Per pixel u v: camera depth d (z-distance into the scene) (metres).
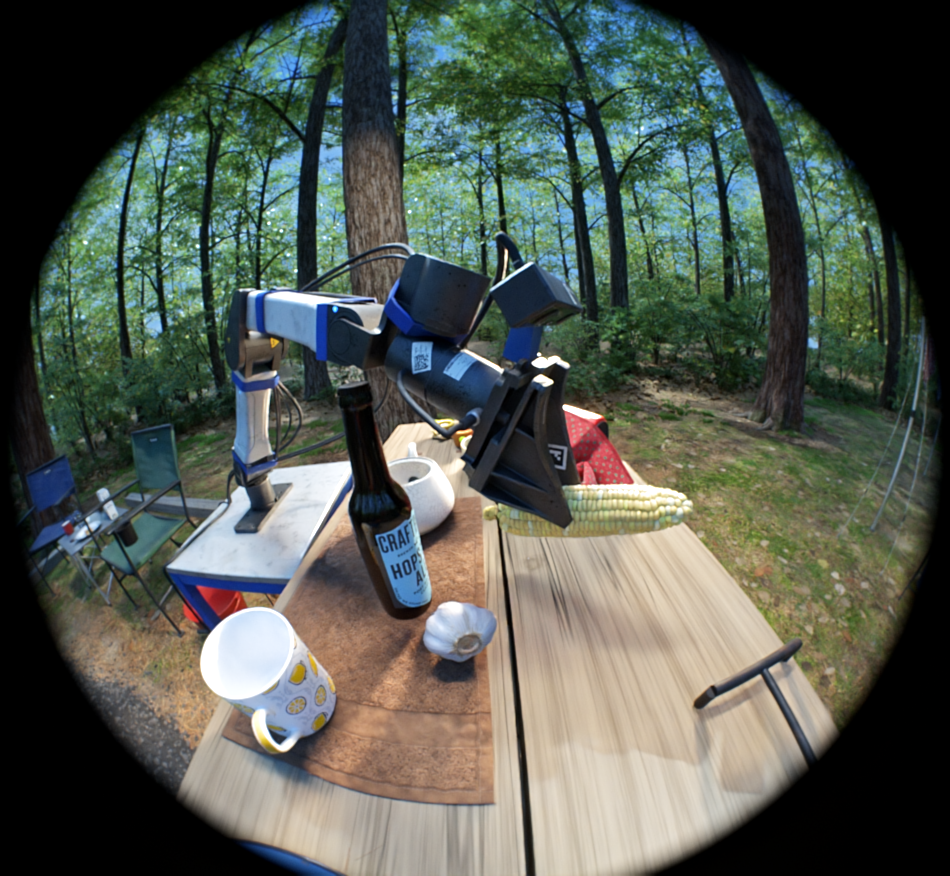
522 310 0.145
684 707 0.131
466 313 0.218
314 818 0.065
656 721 0.129
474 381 0.220
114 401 3.968
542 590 0.285
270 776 0.086
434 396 0.235
